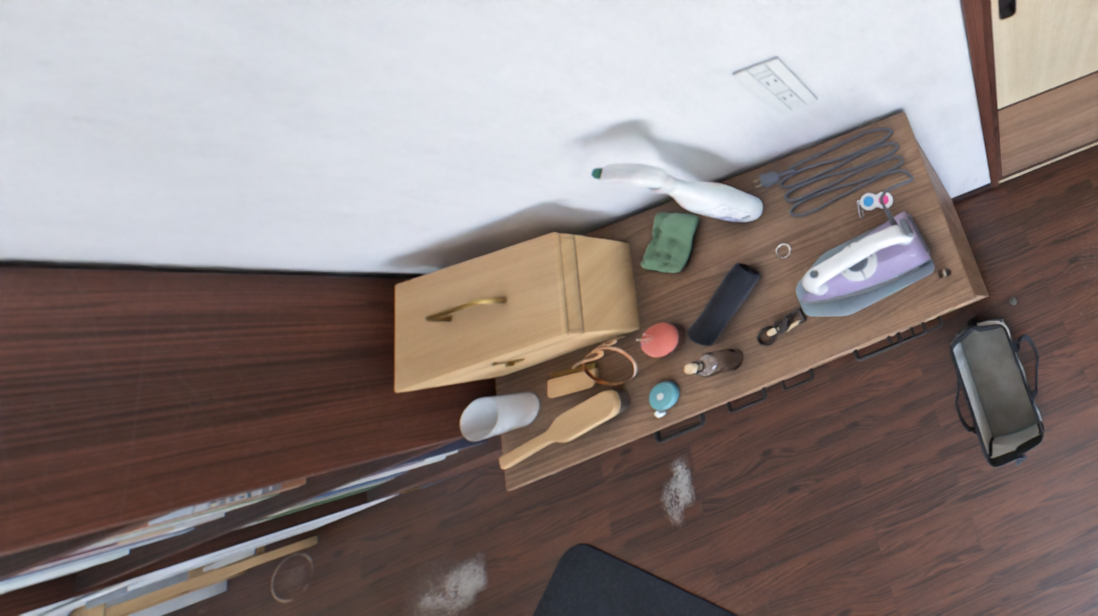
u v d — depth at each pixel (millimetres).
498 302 601
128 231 437
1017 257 1518
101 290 449
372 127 433
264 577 1386
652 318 723
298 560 1393
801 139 769
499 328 601
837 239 741
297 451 525
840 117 750
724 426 1431
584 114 523
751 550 1342
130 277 467
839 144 776
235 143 396
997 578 1296
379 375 614
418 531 1397
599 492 1400
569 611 1322
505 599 1341
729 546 1348
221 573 1233
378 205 532
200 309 499
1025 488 1349
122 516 417
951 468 1371
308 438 536
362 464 713
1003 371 1427
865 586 1306
